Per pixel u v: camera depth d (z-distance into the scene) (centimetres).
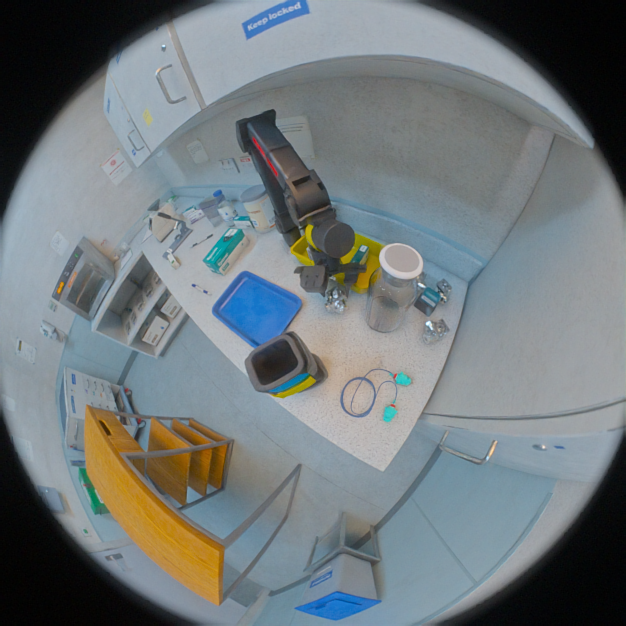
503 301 24.5
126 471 27.4
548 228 11.5
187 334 164.8
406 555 31.8
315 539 71.5
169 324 157.7
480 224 32.6
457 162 24.6
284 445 112.9
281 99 29.5
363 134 32.1
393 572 24.5
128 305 134.4
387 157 34.8
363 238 52.8
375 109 24.2
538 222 14.3
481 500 30.1
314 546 63.1
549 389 7.5
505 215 25.2
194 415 129.2
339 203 56.5
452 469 63.4
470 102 10.5
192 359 152.1
